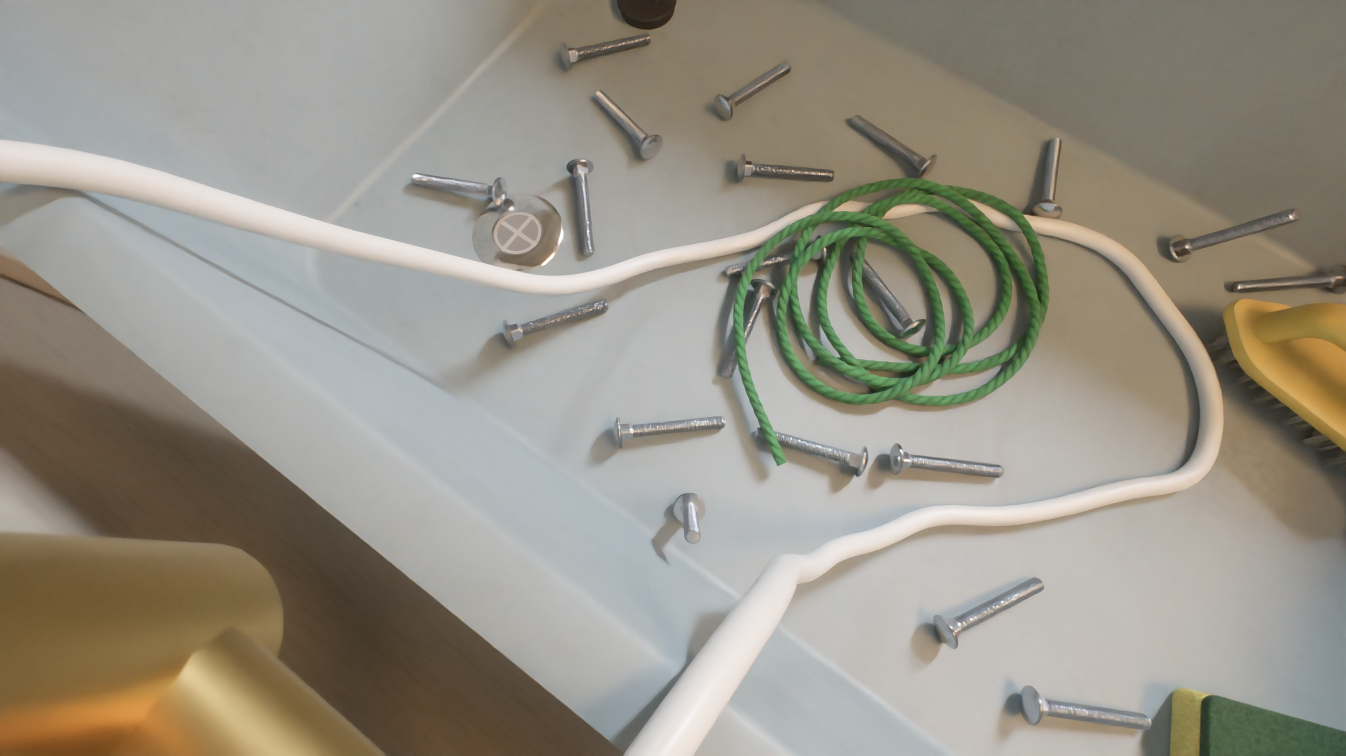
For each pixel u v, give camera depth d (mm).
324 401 187
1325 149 421
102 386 376
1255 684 397
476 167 512
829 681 353
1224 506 430
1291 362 423
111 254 201
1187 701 381
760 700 185
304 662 249
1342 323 385
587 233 483
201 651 84
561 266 486
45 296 465
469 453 253
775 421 449
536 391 456
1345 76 386
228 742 78
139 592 77
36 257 201
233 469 397
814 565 303
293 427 184
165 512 285
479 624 168
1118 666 401
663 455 442
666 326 471
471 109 529
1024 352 449
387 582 398
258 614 96
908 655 403
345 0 417
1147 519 428
